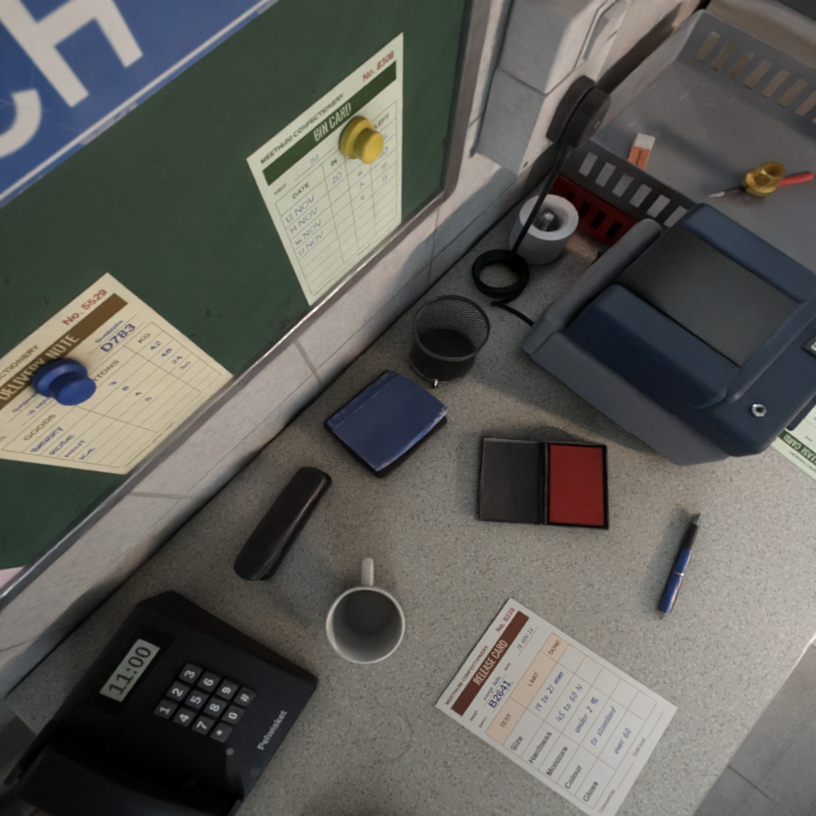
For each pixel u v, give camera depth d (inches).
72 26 4.87
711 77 23.13
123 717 16.88
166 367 10.39
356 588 17.86
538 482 21.12
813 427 21.82
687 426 18.18
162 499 17.18
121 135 6.07
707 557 20.47
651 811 18.19
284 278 11.53
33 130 5.26
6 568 11.35
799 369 16.76
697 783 18.41
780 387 16.60
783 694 45.54
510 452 21.46
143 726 17.01
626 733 18.79
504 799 18.29
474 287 23.62
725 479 21.29
